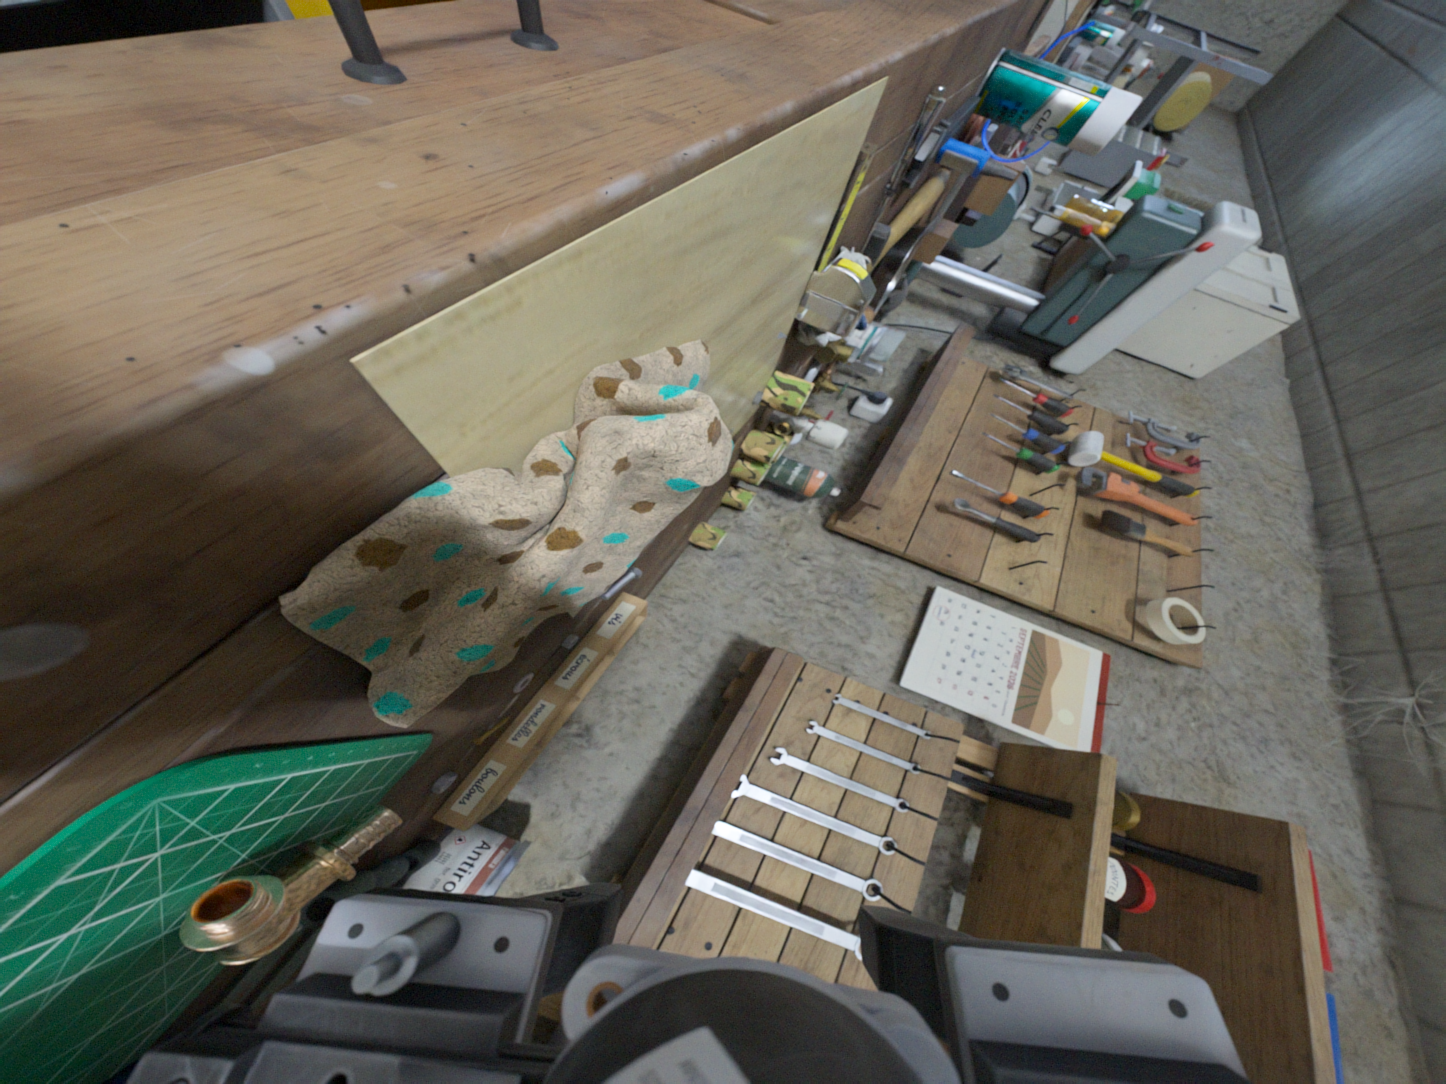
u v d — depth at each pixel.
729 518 0.845
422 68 0.172
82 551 0.076
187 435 0.079
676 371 0.222
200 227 0.094
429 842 0.401
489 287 0.112
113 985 0.148
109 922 0.129
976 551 0.850
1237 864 0.536
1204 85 2.287
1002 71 0.521
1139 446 1.064
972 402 1.080
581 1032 0.057
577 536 0.150
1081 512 0.952
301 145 0.134
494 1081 0.063
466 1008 0.071
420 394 0.113
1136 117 2.672
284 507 0.102
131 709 0.101
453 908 0.084
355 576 0.117
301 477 0.101
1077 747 0.731
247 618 0.112
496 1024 0.069
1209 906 0.535
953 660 0.764
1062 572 0.862
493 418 0.142
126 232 0.090
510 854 0.467
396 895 0.089
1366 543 1.039
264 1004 0.290
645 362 0.197
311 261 0.095
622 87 0.166
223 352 0.080
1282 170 2.379
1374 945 0.681
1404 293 1.338
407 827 0.342
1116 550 0.915
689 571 0.781
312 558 0.117
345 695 0.167
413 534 0.126
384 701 0.161
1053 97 0.523
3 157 0.110
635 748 0.634
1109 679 0.820
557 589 0.229
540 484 0.150
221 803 0.139
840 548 0.871
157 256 0.088
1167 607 0.789
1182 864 0.578
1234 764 0.782
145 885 0.132
